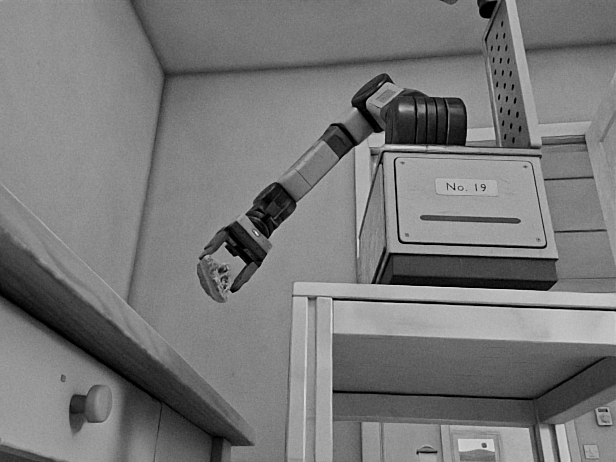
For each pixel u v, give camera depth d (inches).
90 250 76.71
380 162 31.73
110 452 25.08
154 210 94.20
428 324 23.18
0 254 16.12
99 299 19.87
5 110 60.31
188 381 28.79
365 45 100.17
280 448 75.50
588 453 161.26
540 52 100.12
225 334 83.28
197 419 35.43
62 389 21.46
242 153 97.51
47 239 16.90
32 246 16.16
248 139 98.70
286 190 50.59
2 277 17.46
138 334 22.97
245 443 42.72
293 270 86.68
